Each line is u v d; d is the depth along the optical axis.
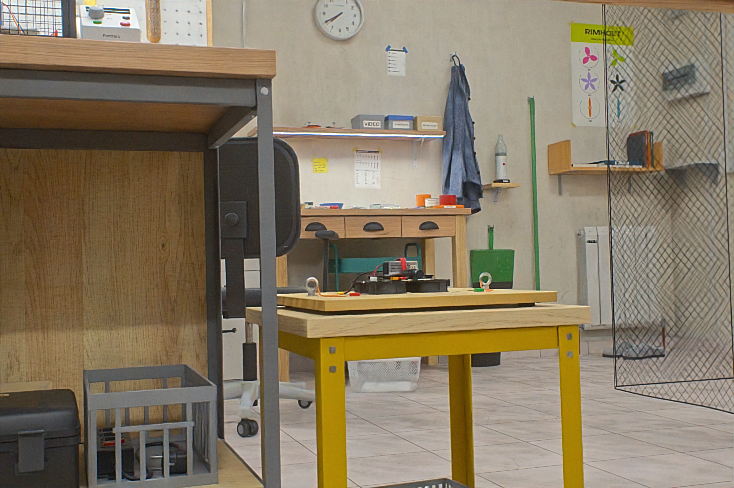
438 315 1.443
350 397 3.638
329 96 4.696
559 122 5.125
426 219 4.328
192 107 1.608
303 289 3.046
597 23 5.227
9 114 1.635
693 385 3.744
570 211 5.127
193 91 1.350
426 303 1.481
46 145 1.794
